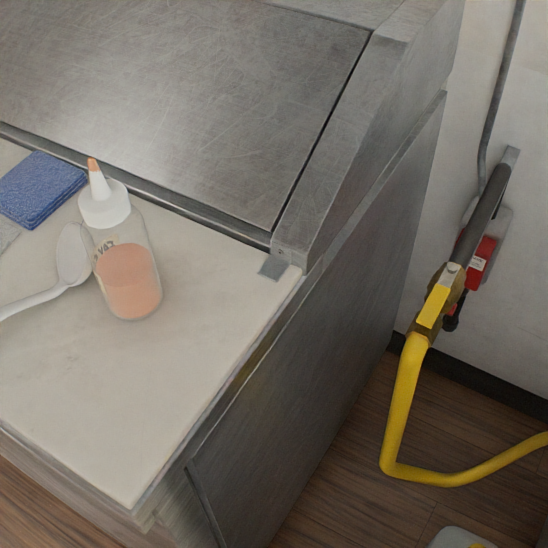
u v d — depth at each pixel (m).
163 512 0.557
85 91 0.738
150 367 0.561
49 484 1.065
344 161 0.620
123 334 0.585
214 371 0.558
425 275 1.332
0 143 0.780
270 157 0.647
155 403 0.538
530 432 1.456
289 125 0.649
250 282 0.621
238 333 0.583
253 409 0.670
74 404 0.538
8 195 0.691
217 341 0.578
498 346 1.366
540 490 1.359
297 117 0.648
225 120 0.672
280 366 0.694
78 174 0.708
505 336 1.328
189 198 0.717
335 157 0.624
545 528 1.137
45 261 0.645
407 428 1.479
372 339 1.224
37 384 0.551
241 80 0.677
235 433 0.647
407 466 1.043
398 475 1.021
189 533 0.663
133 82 0.720
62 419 0.528
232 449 0.662
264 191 0.641
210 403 0.552
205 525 0.709
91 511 0.965
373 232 0.835
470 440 1.451
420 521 1.330
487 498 1.356
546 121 0.906
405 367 0.732
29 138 0.774
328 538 1.315
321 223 0.614
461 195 1.116
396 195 0.872
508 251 1.148
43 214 0.678
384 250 0.956
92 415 0.531
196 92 0.691
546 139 0.929
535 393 1.413
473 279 1.034
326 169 0.624
